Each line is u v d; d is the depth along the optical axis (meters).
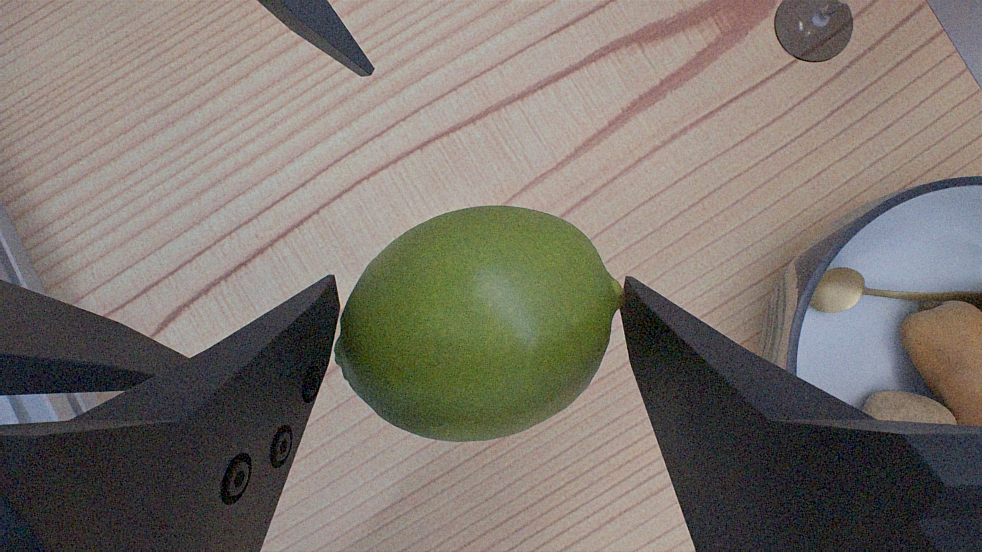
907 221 0.342
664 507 0.359
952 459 0.050
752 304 0.366
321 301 0.114
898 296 0.348
